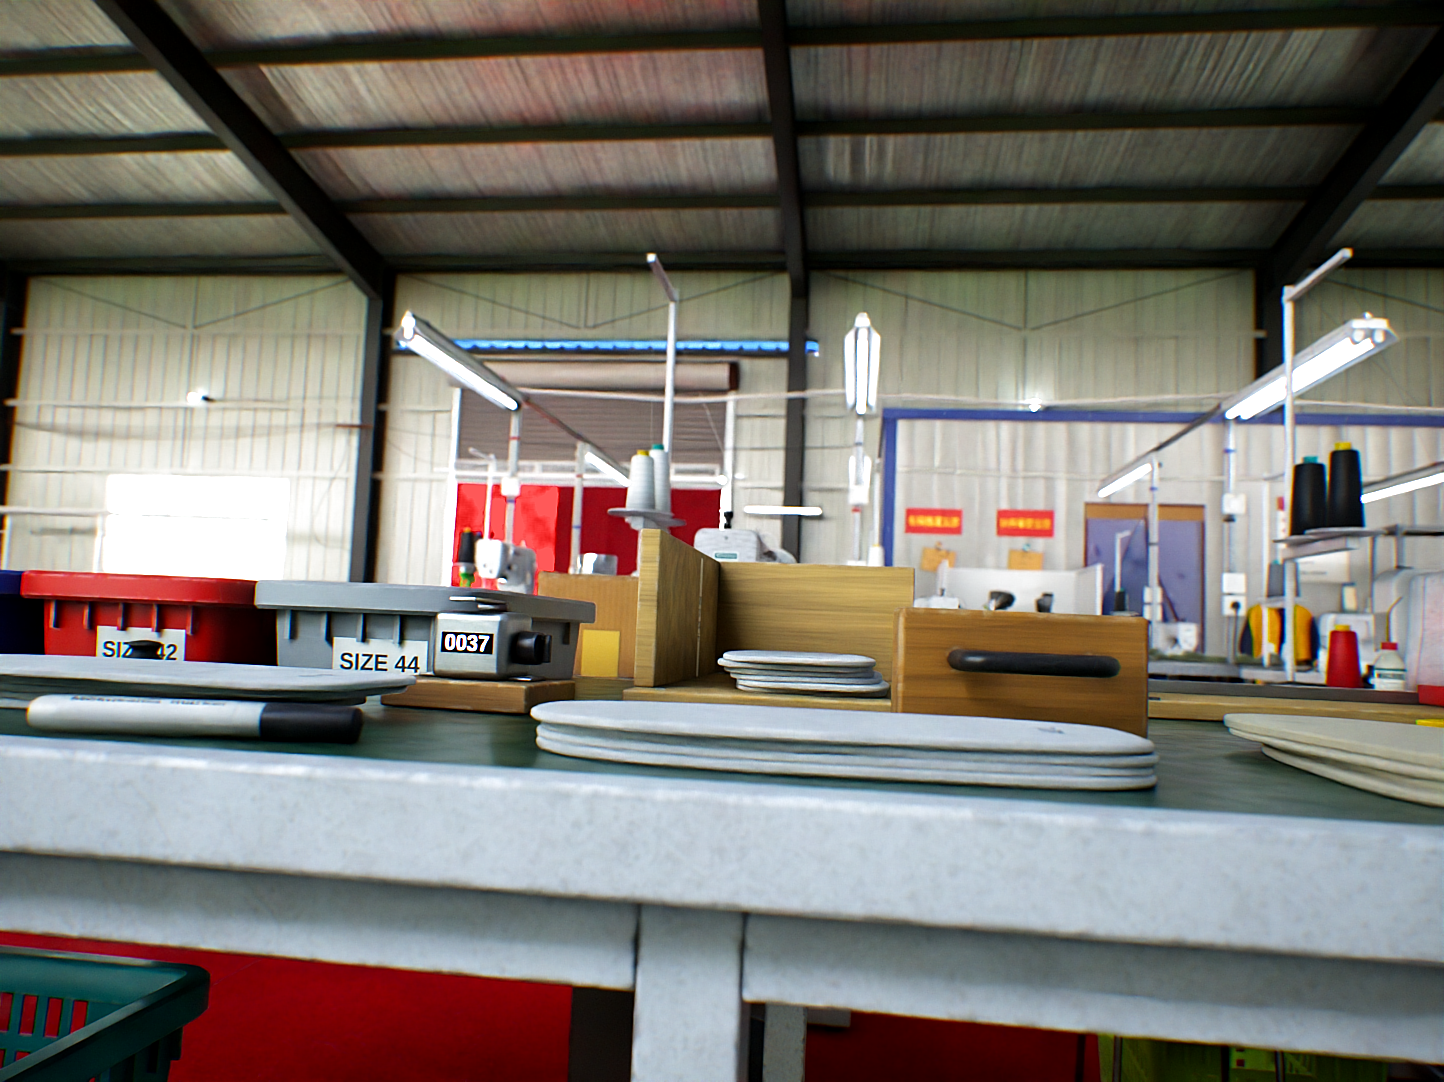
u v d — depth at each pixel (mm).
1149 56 8587
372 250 12478
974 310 12014
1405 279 11395
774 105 8730
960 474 9000
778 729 398
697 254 12292
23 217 12192
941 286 12082
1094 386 11750
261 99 9886
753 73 9095
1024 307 11938
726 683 850
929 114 9522
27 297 13745
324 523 12873
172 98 9956
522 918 383
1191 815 342
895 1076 1902
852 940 366
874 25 8445
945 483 9010
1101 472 8840
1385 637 1996
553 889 352
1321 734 491
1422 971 340
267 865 367
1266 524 4401
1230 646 4533
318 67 9388
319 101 9852
